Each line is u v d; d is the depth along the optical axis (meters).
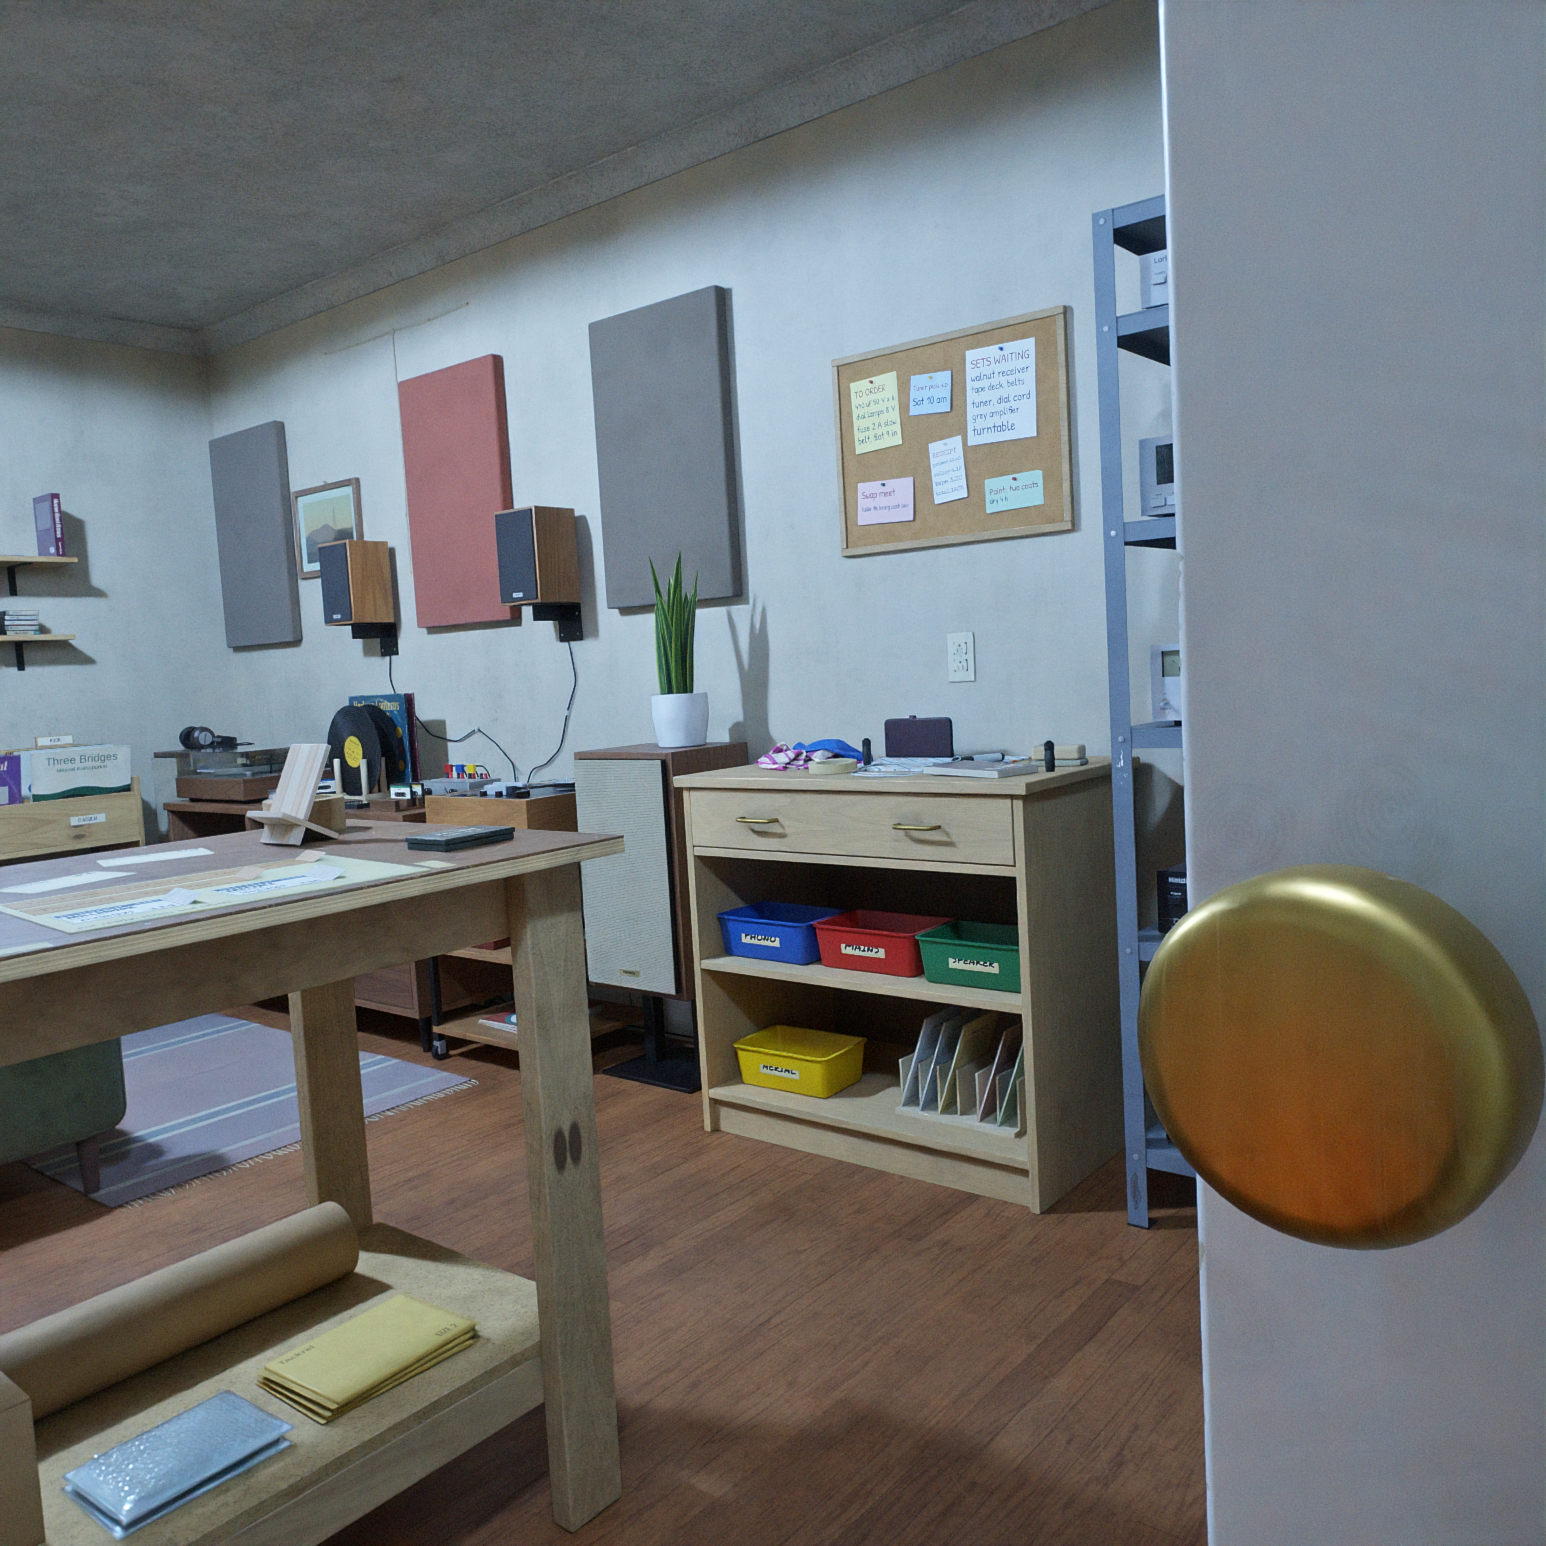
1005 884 2.947
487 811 3.390
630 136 3.319
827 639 3.230
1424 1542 0.139
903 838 2.518
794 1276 2.223
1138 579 2.704
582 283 3.650
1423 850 0.132
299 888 1.301
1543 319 0.120
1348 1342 0.143
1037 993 2.397
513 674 4.006
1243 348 0.141
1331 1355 0.144
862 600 3.151
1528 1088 0.105
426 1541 1.592
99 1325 1.512
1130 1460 1.672
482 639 4.085
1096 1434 1.730
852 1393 1.859
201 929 1.177
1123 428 2.693
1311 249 0.134
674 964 3.156
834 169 3.081
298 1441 1.409
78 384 4.605
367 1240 1.909
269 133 3.178
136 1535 1.266
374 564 4.250
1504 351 0.123
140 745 4.782
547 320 3.755
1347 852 0.138
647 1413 1.839
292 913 1.248
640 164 3.437
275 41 2.729
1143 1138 2.310
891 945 2.645
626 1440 1.778
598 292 3.614
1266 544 0.141
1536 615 0.123
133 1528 1.270
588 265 3.629
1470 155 0.123
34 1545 1.257
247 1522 1.298
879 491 3.072
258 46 2.746
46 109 2.981
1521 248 0.121
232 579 4.922
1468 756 0.128
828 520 3.192
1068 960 2.496
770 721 3.372
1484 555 0.126
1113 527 2.234
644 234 3.484
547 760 3.944
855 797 2.581
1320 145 0.133
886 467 3.056
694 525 3.412
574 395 3.715
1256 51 0.136
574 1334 1.589
